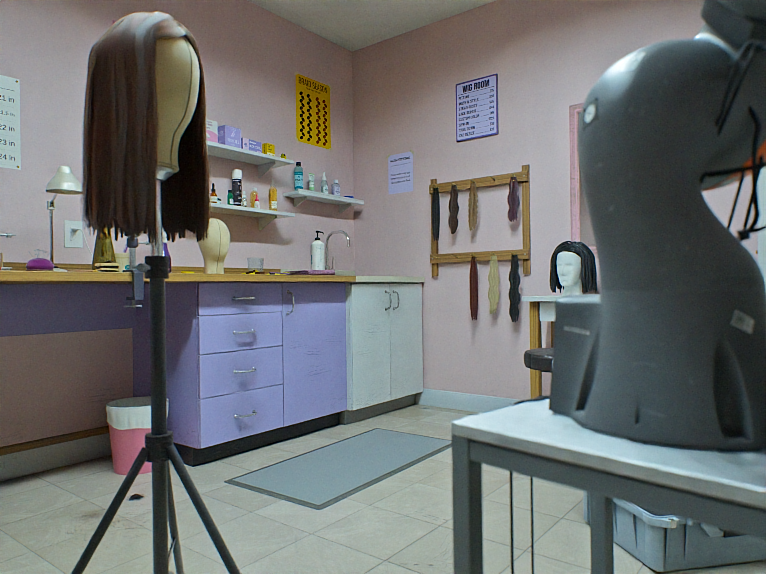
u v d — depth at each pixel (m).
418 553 1.716
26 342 2.521
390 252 4.080
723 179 0.648
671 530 1.577
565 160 3.288
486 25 3.594
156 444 1.107
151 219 1.025
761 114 0.591
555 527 1.888
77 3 2.709
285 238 3.742
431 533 1.855
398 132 4.027
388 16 3.742
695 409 0.567
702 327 0.583
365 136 4.215
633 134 0.600
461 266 3.720
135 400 2.688
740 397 0.569
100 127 1.050
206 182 1.189
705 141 0.593
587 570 1.600
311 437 3.075
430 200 3.865
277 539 1.825
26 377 2.519
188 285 2.593
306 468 2.524
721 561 1.610
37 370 2.555
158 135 1.044
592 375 0.686
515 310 3.401
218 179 3.331
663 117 0.587
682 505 0.498
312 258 3.524
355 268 4.286
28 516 2.040
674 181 0.591
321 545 1.778
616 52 3.109
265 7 3.602
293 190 3.803
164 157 1.106
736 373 0.573
